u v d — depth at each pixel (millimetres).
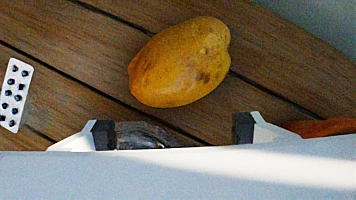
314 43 286
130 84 258
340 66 286
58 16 305
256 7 286
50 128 327
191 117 310
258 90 299
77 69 313
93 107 318
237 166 84
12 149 337
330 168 77
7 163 92
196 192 74
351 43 334
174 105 257
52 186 79
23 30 311
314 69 290
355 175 71
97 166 89
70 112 321
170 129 315
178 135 314
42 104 323
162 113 312
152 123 315
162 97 244
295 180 74
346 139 90
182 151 95
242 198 70
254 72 297
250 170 81
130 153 96
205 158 89
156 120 322
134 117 315
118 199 74
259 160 86
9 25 312
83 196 75
